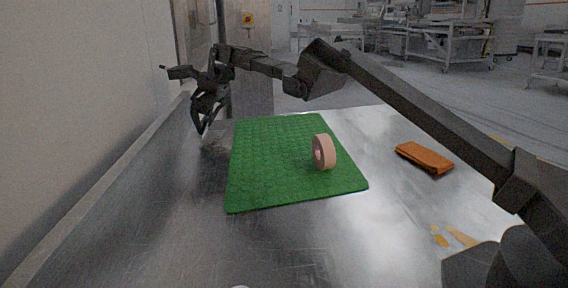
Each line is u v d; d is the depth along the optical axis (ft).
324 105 10.952
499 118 9.465
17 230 0.933
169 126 1.680
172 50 2.738
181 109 1.972
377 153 1.796
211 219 1.222
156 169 1.433
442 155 1.765
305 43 35.153
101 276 0.930
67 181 1.171
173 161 1.712
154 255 1.049
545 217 0.624
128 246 1.093
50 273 0.714
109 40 1.551
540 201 0.639
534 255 0.764
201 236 1.130
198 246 1.083
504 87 13.450
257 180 1.495
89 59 1.358
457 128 0.813
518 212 0.678
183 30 2.867
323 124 2.263
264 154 1.777
